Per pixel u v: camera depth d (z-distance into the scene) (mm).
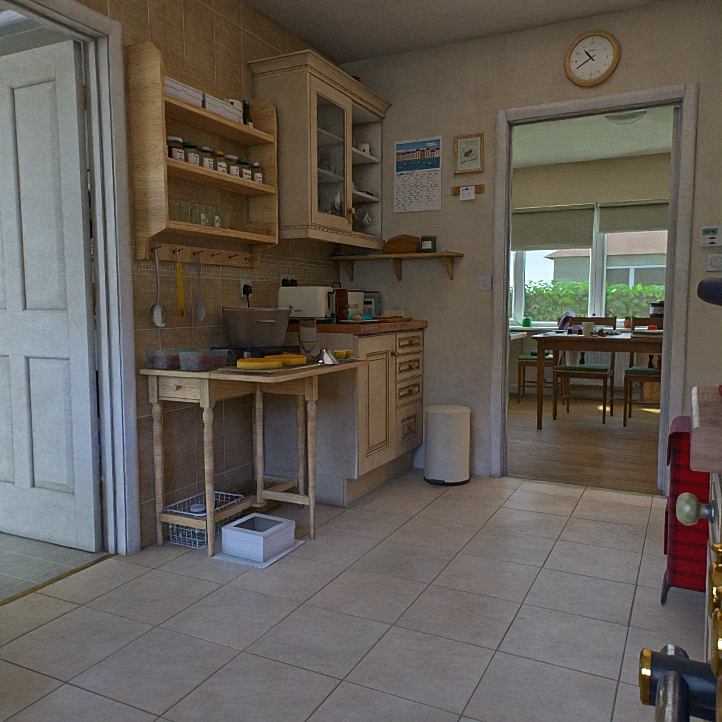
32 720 1620
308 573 2463
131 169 2593
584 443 4717
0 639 2005
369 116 3824
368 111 3767
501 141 3625
